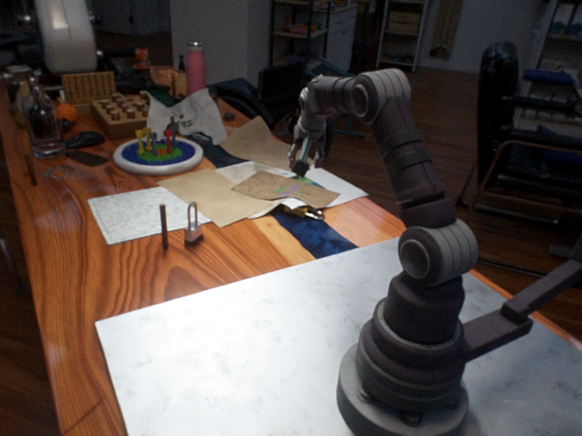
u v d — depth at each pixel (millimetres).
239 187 1219
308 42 4024
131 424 603
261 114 2511
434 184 509
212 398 644
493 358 740
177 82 1891
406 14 5848
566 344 778
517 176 2171
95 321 774
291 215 1117
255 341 741
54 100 1765
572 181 2098
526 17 5754
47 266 893
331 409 640
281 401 647
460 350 577
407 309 533
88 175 1237
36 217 1042
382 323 572
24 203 1092
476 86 5617
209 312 793
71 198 1125
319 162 897
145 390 649
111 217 1053
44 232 992
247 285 862
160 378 669
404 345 544
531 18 5740
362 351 592
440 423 578
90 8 6123
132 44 6581
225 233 1030
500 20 5864
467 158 3581
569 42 4051
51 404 1512
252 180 1261
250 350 724
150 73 2154
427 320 527
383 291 870
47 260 909
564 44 4070
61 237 980
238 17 3696
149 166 1254
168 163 1289
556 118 4076
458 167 3417
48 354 708
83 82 1659
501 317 635
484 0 5830
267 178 1278
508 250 2476
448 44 6159
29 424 1448
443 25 6082
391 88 530
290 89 2696
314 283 878
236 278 894
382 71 544
